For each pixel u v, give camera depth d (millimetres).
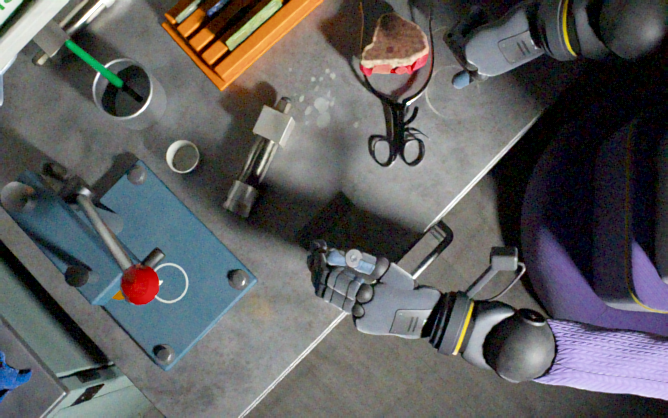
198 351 1019
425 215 1021
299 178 1034
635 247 1402
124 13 1069
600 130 1698
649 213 1404
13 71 1070
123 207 1028
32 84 1066
